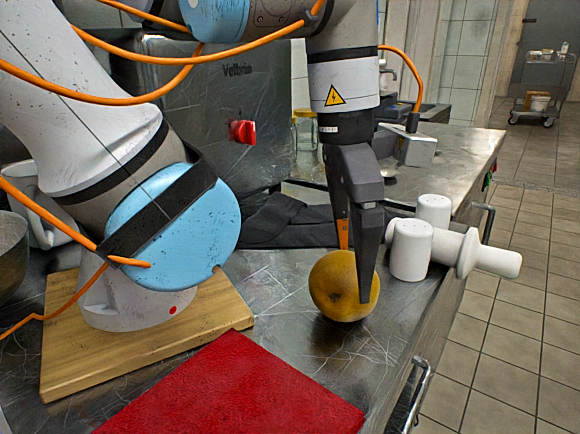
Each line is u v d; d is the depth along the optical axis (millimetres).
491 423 1202
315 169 891
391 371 352
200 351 361
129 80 461
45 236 509
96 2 737
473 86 2998
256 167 654
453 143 1102
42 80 165
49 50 189
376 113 1235
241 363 347
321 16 275
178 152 249
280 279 487
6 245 480
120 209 224
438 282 480
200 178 239
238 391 320
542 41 6949
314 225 622
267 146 667
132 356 350
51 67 191
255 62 589
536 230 2395
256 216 653
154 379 345
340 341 387
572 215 2593
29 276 495
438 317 913
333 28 292
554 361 1430
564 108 6425
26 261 425
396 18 2736
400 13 2708
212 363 348
